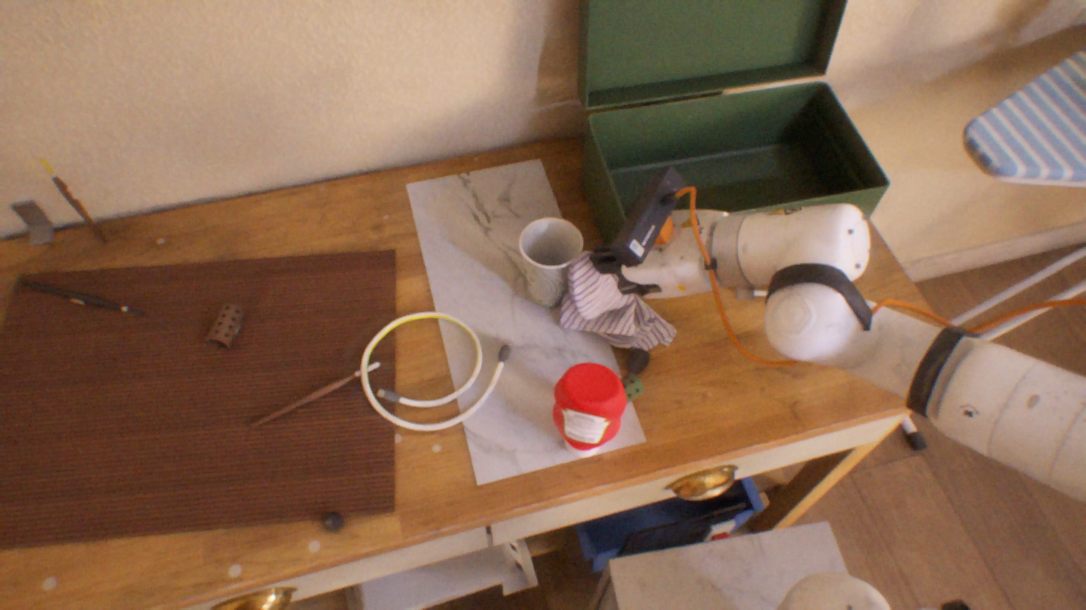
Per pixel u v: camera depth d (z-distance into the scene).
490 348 0.950
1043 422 0.520
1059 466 0.515
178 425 0.883
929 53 1.262
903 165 1.531
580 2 0.934
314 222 1.059
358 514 0.830
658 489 0.971
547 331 0.966
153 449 0.866
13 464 0.853
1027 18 1.256
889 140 1.443
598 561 1.306
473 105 1.081
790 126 1.122
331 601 1.348
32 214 1.022
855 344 0.667
